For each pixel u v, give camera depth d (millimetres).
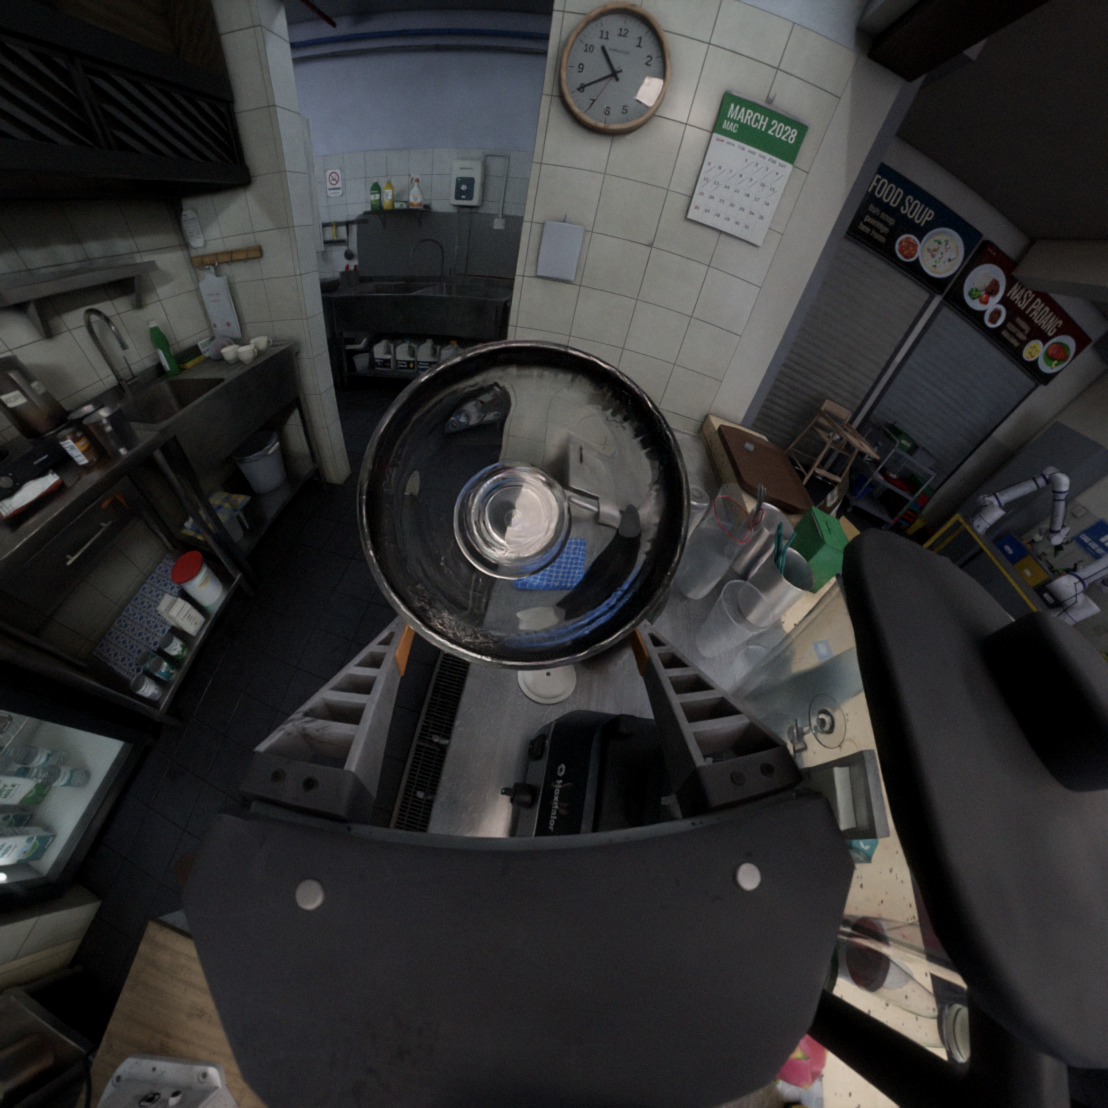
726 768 76
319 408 1474
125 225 549
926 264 1303
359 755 75
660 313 1002
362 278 2262
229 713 1006
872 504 2799
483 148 1466
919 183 1014
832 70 333
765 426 2864
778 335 942
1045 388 1489
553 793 285
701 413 1270
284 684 1149
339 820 62
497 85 1140
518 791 321
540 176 693
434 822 349
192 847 672
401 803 996
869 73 312
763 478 973
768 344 980
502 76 1098
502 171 1595
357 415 2363
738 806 70
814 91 377
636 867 51
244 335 1139
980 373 1678
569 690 485
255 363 998
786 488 973
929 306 1524
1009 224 933
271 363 1068
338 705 91
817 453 2898
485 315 2019
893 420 2340
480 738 429
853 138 423
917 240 1224
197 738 903
